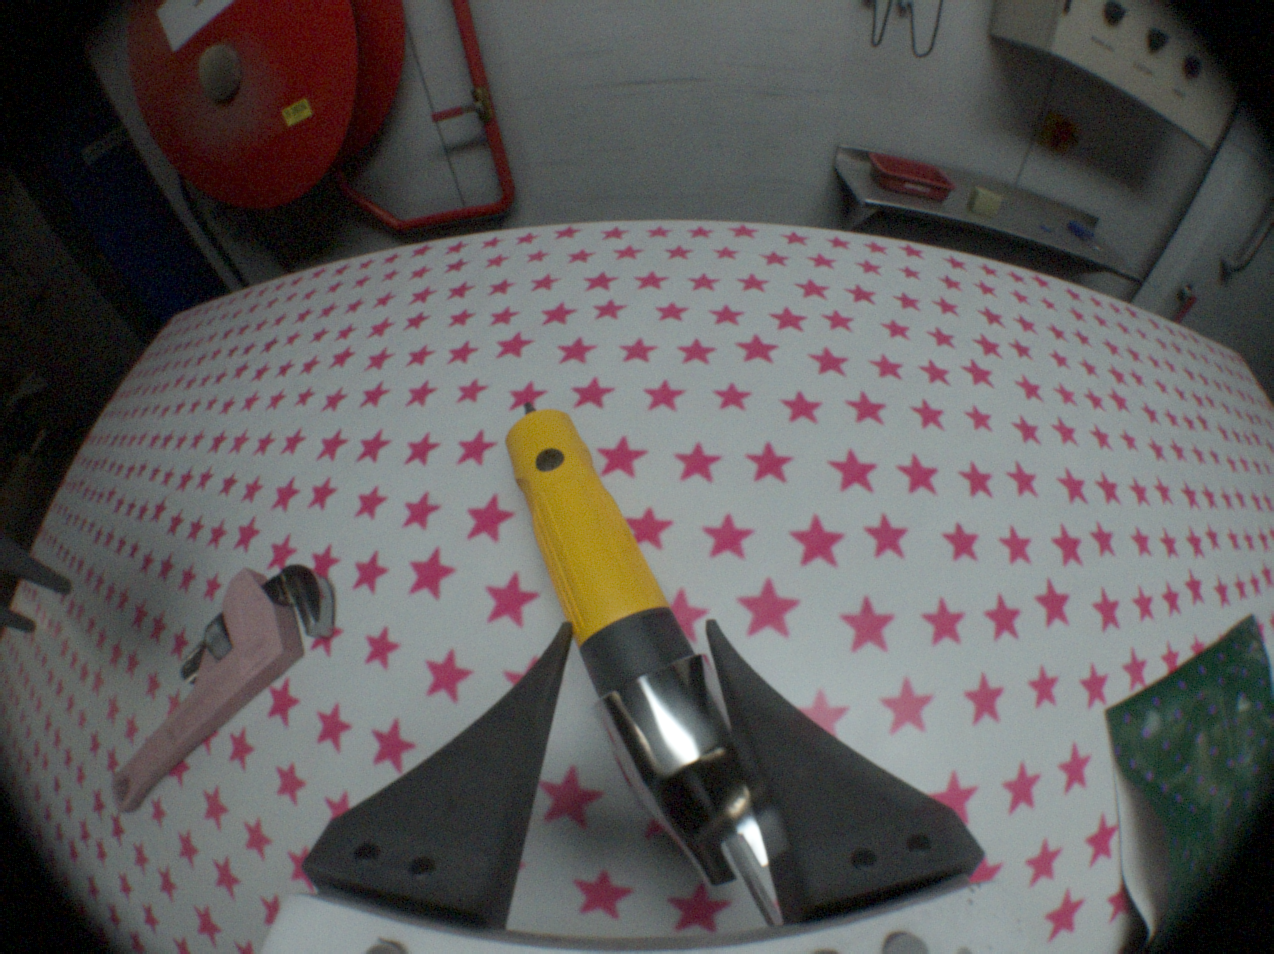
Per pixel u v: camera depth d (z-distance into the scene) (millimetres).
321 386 306
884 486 218
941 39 384
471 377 288
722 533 213
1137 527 180
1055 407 237
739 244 355
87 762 128
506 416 265
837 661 174
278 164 489
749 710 99
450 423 267
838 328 287
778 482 225
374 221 802
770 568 201
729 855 135
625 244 366
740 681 113
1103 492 197
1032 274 332
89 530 255
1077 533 187
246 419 300
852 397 252
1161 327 290
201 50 267
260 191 526
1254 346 436
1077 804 111
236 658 167
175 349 422
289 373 324
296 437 278
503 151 643
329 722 170
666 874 133
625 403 262
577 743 166
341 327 350
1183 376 247
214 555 227
